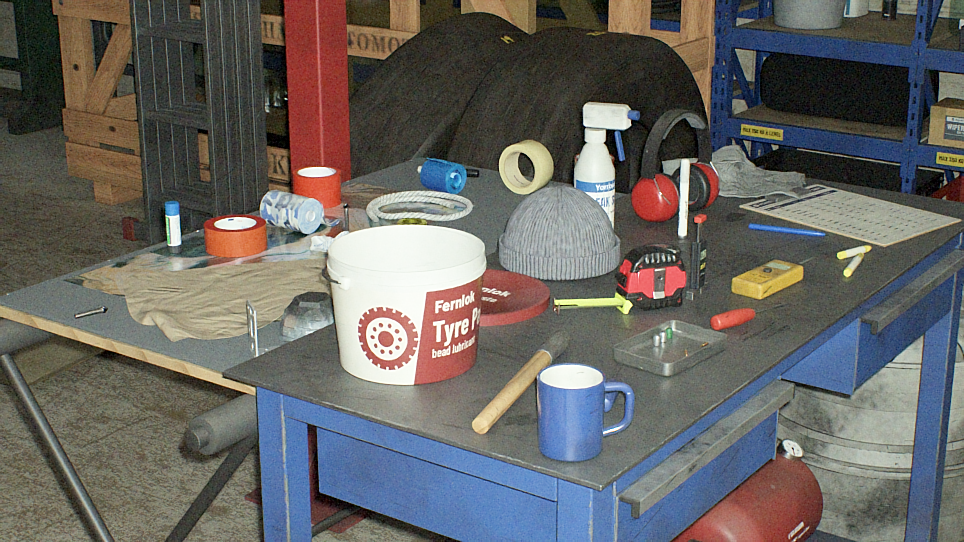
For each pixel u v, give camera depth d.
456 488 1.996
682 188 2.617
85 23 5.995
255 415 2.229
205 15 5.103
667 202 2.688
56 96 7.381
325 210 3.083
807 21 4.916
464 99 3.919
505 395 1.939
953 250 2.782
